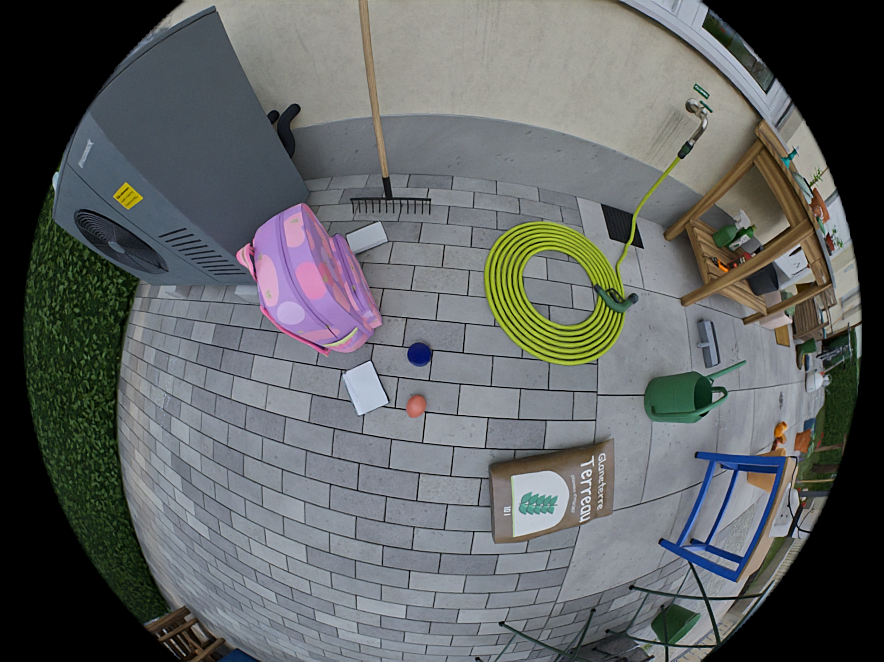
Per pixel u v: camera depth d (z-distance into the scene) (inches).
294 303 17.77
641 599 18.89
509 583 23.43
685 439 27.76
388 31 14.65
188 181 11.67
